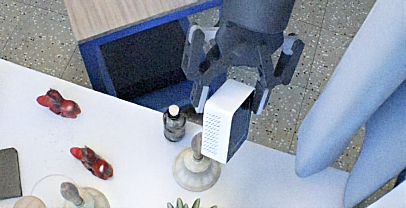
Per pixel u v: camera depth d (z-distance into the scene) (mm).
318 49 1933
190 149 802
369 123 823
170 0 1145
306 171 777
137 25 1138
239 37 532
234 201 822
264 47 539
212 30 525
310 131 729
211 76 549
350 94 541
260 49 538
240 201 822
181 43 1627
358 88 514
